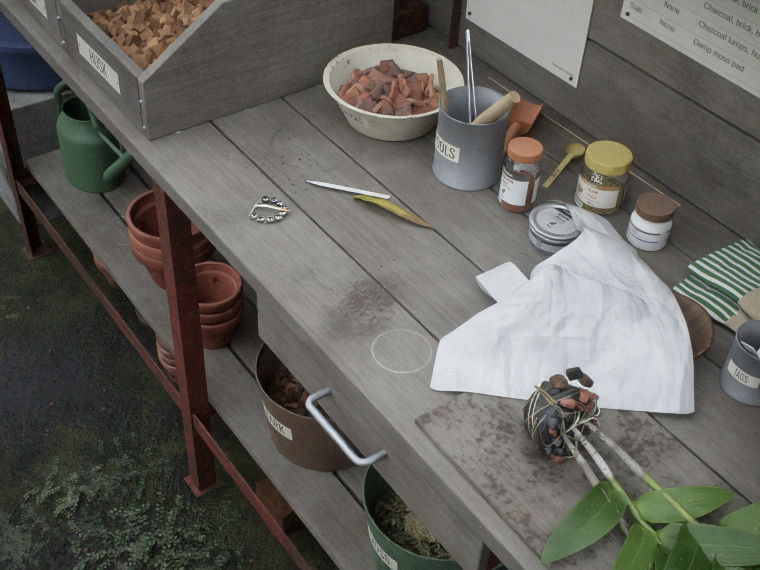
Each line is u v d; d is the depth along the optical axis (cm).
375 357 123.5
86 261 262.2
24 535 201.8
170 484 212.3
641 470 107.4
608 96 154.3
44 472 213.2
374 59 165.2
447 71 161.8
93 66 162.7
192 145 154.2
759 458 114.8
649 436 115.2
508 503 107.6
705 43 135.4
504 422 115.7
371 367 122.3
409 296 131.8
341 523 175.7
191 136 156.0
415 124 153.2
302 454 180.1
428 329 127.8
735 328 128.6
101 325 245.5
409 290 132.6
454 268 136.3
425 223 142.5
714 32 133.6
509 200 144.2
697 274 133.5
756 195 138.4
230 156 152.6
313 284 132.6
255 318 211.6
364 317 128.6
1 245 265.2
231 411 192.9
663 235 139.0
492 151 145.3
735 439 116.7
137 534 203.1
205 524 205.3
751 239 142.0
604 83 153.9
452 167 147.1
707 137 141.6
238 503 209.7
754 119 134.1
